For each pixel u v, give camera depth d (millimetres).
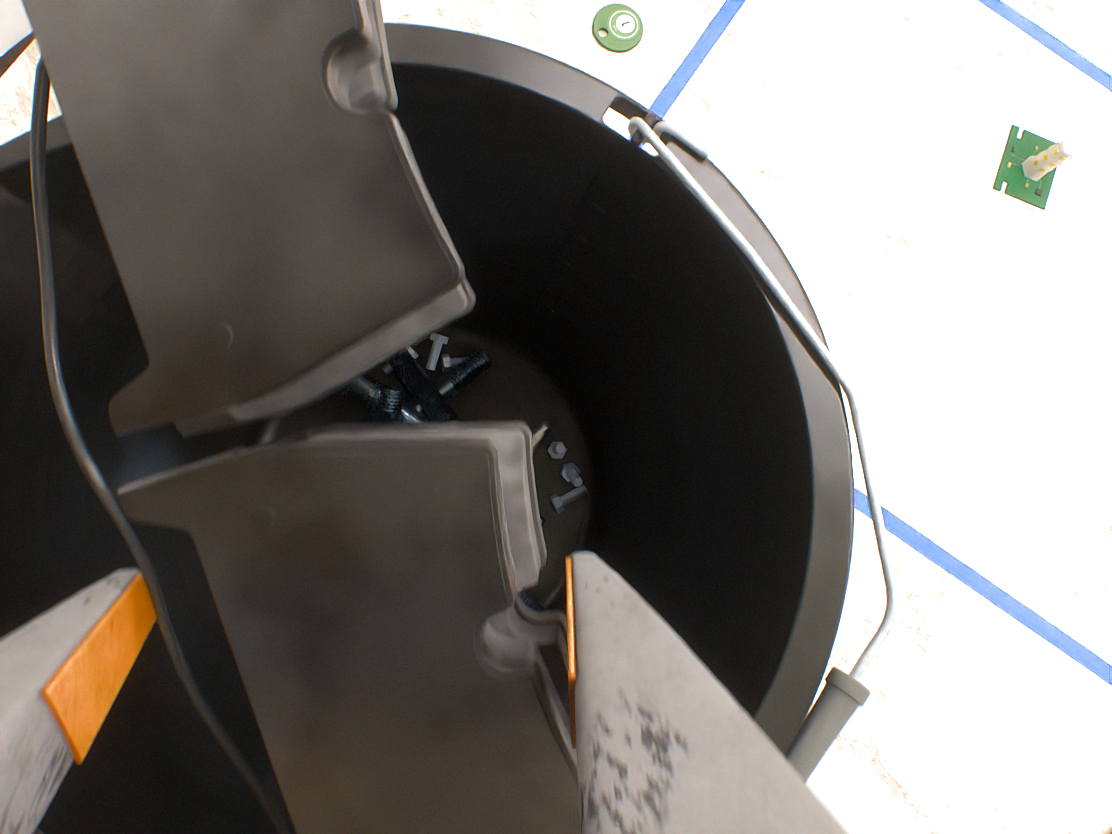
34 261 286
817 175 583
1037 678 555
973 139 600
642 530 434
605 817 98
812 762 265
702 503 364
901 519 558
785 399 291
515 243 397
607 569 148
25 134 265
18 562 290
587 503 520
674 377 375
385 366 511
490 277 446
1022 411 578
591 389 487
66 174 274
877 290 577
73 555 322
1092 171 608
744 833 95
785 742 267
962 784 541
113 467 355
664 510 408
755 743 108
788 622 275
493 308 488
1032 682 554
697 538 363
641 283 355
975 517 564
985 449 571
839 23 600
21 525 295
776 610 285
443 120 312
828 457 281
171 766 303
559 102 286
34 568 298
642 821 97
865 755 536
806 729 269
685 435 380
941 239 587
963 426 572
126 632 148
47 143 265
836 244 578
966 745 544
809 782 530
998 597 559
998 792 542
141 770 291
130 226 124
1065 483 575
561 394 525
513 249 404
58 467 317
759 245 287
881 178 588
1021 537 566
